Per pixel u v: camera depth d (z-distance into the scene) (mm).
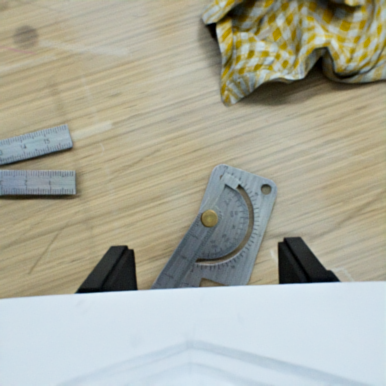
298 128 196
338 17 198
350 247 197
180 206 192
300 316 58
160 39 193
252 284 193
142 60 192
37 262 187
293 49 195
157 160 192
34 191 185
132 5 192
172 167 192
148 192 191
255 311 60
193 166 193
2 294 186
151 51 192
